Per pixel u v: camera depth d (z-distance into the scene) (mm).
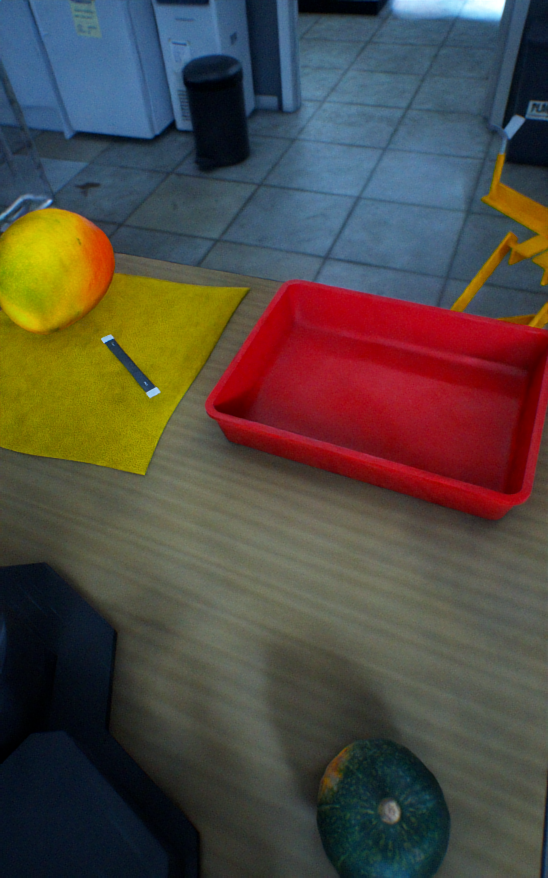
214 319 656
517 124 1396
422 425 536
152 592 453
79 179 2772
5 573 462
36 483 528
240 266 2229
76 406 585
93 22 2569
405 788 318
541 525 466
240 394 554
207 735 385
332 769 335
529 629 414
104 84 2774
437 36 3651
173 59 2742
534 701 384
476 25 3725
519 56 2547
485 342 565
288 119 3033
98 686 401
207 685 406
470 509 464
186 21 2595
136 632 433
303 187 2576
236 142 2685
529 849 336
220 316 658
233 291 686
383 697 393
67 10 2575
